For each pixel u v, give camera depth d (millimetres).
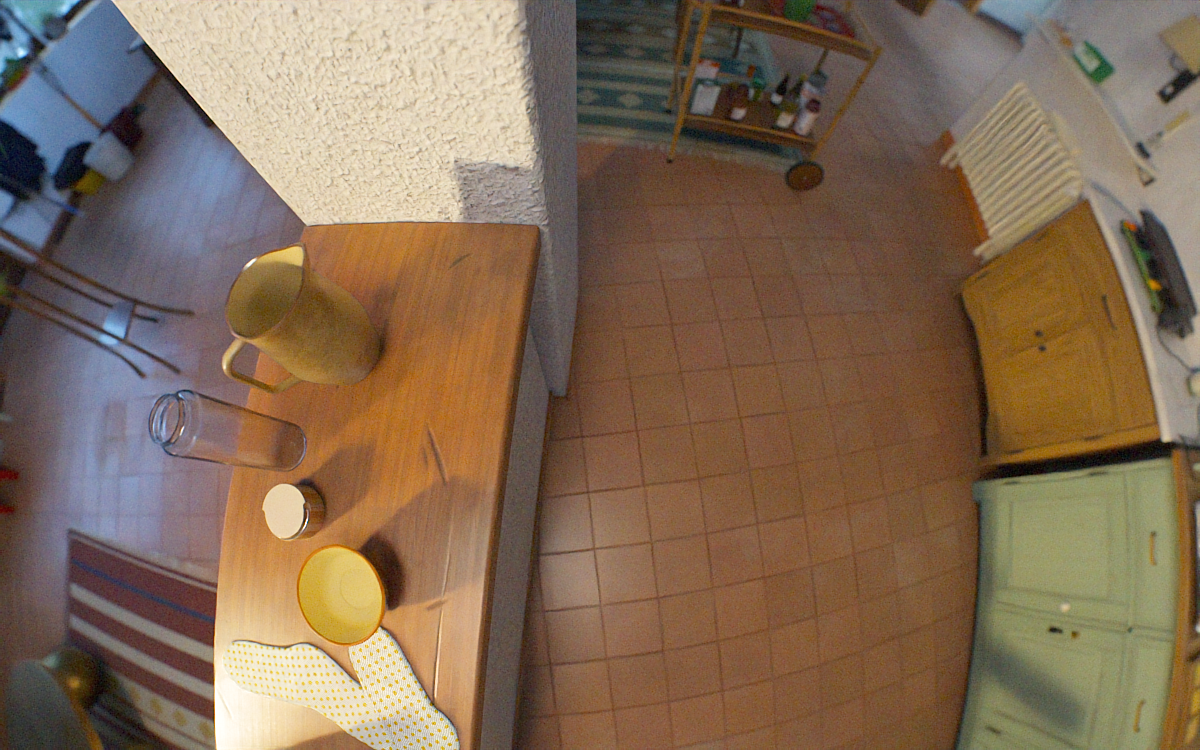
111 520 1330
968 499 1357
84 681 964
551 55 372
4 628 1110
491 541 423
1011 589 1059
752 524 1362
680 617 1285
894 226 1690
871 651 1226
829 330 1542
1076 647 726
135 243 1733
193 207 1771
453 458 443
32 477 1364
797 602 1287
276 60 262
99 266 1709
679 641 1264
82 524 1316
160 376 1510
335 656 385
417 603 403
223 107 302
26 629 1132
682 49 1463
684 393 1479
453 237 513
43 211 1638
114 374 1518
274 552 413
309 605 363
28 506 1319
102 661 1144
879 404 1464
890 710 1156
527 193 462
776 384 1485
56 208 1742
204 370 1514
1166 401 580
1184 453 502
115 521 1329
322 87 301
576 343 1525
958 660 1187
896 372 1498
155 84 2247
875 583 1292
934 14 2491
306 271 315
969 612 1236
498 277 497
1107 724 515
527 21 258
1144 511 604
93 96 1723
